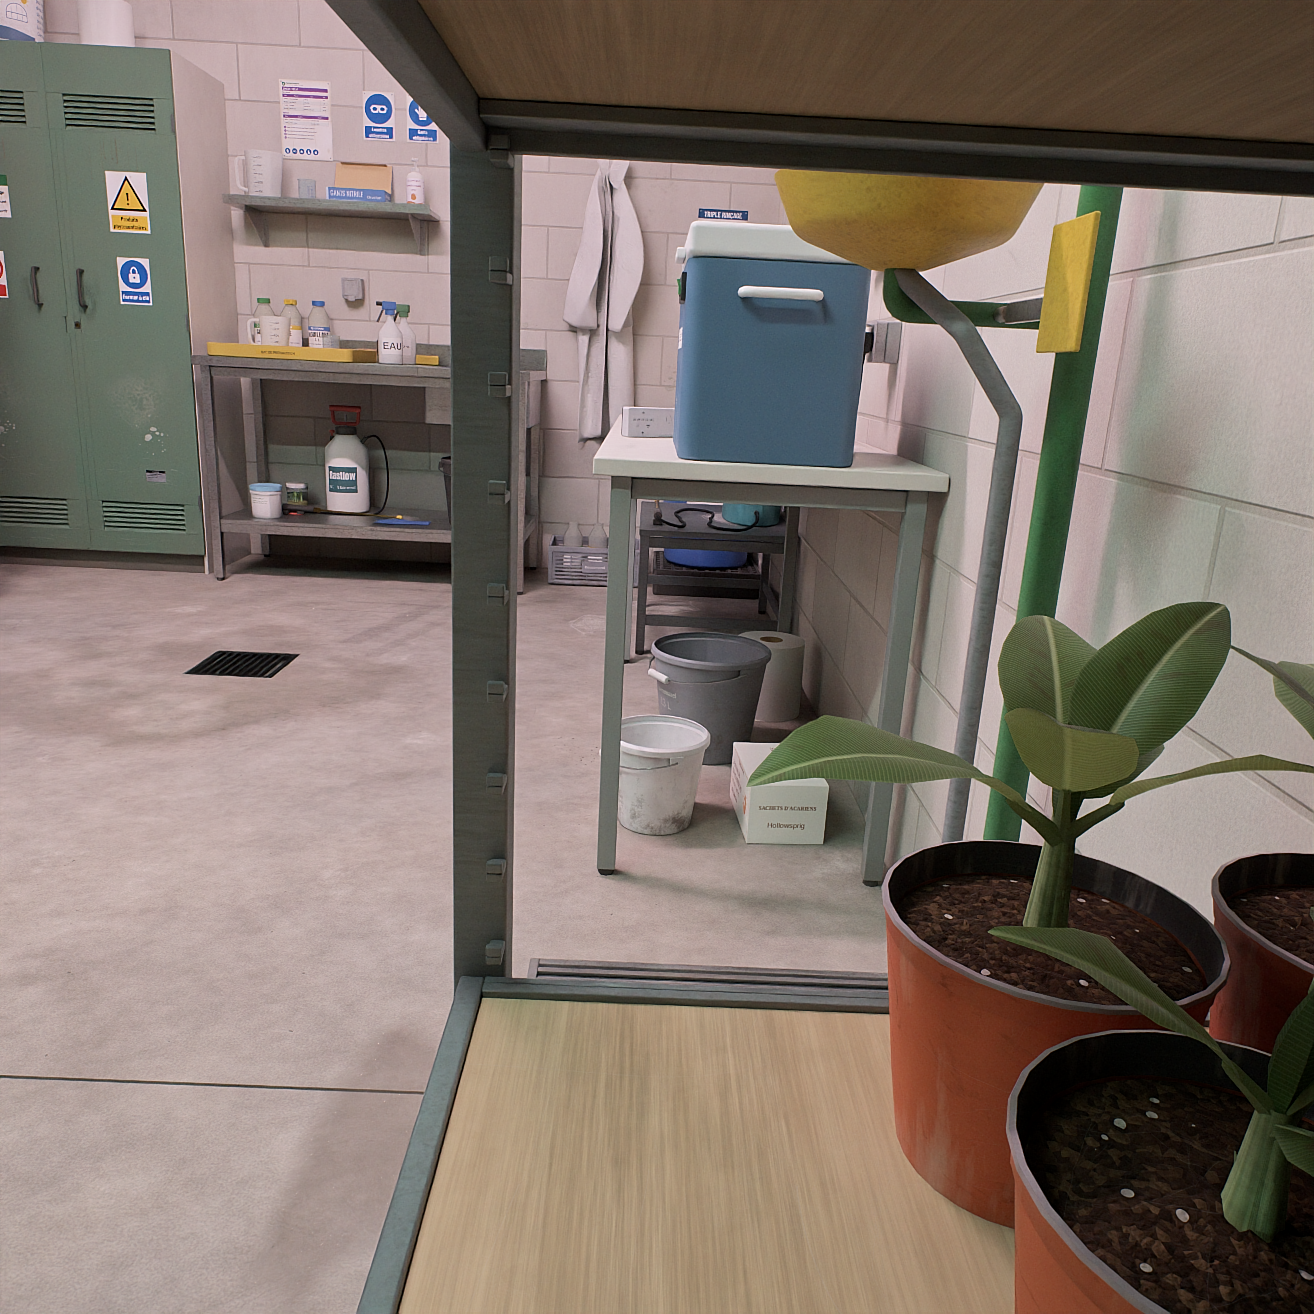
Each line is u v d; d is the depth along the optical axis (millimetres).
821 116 429
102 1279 1056
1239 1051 355
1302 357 808
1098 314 1065
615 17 319
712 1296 388
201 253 4067
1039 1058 344
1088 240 842
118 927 1687
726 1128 474
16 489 4156
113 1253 1087
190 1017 1472
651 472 1710
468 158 464
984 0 289
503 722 538
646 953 1690
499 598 502
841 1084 507
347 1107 1313
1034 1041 388
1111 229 1043
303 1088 1347
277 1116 1292
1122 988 270
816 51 342
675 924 1782
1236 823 867
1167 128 420
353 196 4158
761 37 331
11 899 1754
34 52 3723
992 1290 396
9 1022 1442
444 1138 459
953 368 1737
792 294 1615
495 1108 479
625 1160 451
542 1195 430
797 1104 491
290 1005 1510
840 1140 470
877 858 1927
